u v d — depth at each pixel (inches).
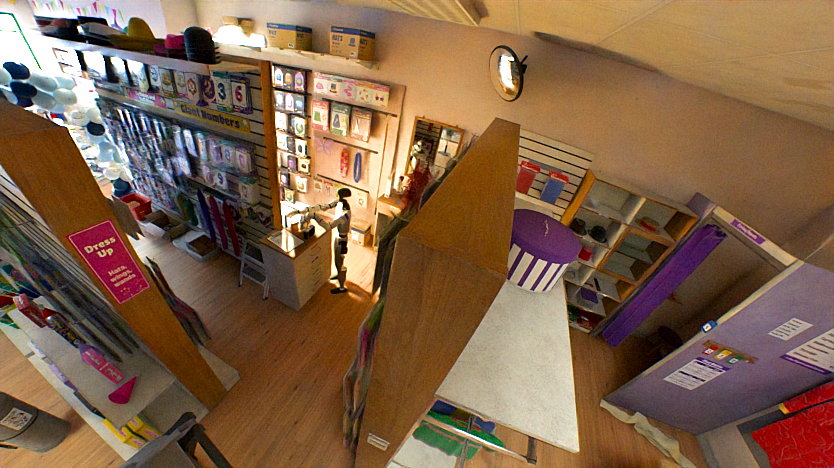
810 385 62.33
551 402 25.37
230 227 101.79
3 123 25.64
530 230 38.38
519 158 109.57
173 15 118.29
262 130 77.75
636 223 96.91
